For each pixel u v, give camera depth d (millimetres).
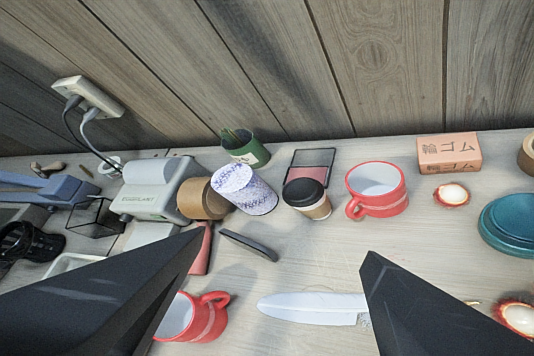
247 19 474
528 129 564
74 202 795
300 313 502
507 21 414
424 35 448
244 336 511
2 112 881
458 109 567
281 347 483
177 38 532
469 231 494
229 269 591
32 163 958
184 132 806
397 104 582
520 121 569
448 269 472
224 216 629
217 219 608
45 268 755
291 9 447
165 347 543
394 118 619
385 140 652
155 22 510
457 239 493
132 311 61
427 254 494
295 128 697
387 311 86
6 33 600
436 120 604
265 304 529
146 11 494
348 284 506
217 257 616
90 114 699
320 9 439
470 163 526
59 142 998
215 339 523
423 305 73
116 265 68
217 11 470
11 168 1112
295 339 483
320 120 664
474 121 588
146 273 67
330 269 529
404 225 533
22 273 771
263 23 475
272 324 507
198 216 595
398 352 78
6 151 1156
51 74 684
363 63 510
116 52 586
